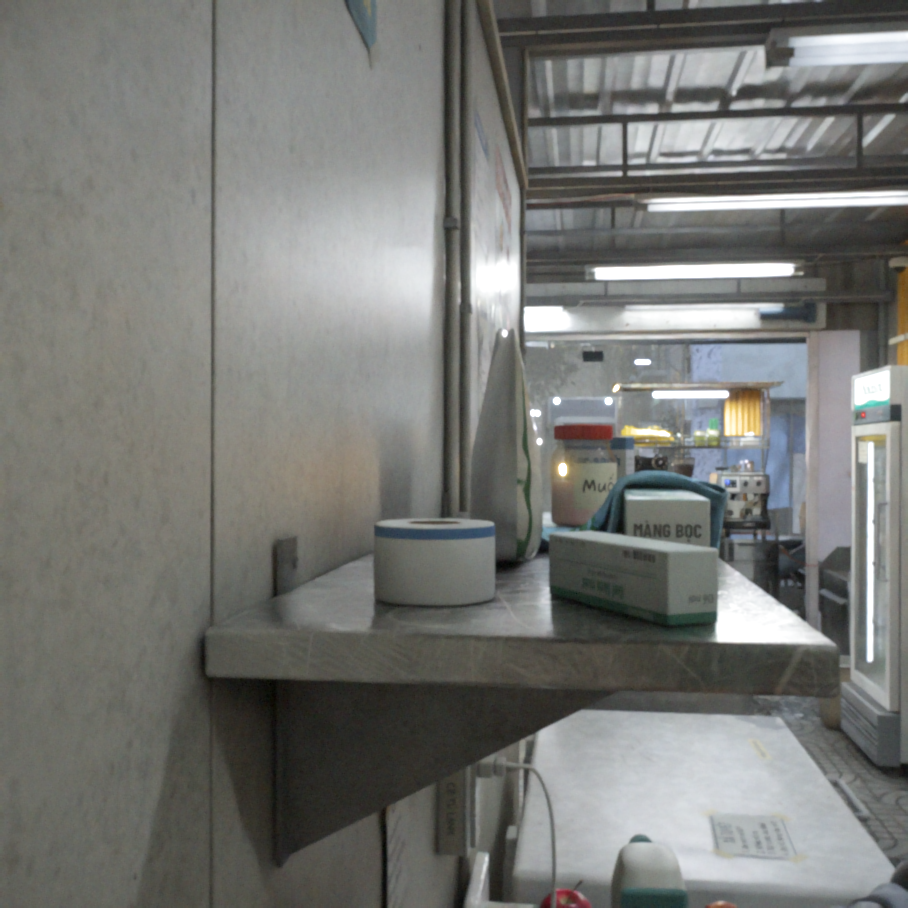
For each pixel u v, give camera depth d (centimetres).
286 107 55.3
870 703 470.9
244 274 48.5
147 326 37.7
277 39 53.6
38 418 30.1
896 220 630.9
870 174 401.7
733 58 359.3
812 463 732.6
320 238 62.6
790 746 212.4
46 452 30.6
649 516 58.8
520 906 136.6
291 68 56.2
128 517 36.1
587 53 339.9
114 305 35.0
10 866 28.7
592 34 262.9
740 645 39.6
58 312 31.3
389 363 85.3
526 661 40.6
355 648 41.6
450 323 118.3
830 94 396.4
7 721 28.5
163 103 39.0
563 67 368.1
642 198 413.2
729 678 39.6
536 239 692.5
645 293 728.2
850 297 699.3
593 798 179.7
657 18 260.7
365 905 76.4
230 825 46.8
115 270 35.1
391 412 86.3
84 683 33.0
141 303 37.2
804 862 151.7
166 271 39.4
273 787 53.4
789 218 622.2
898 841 376.5
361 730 53.6
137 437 36.9
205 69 43.4
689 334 744.7
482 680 40.9
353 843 72.3
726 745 213.0
